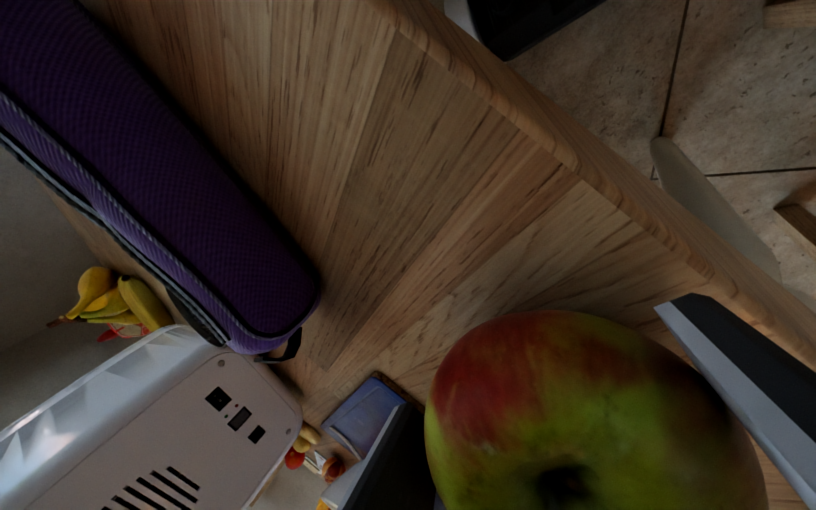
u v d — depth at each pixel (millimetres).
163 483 242
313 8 79
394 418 94
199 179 123
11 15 100
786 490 93
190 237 118
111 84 112
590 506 56
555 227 81
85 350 1216
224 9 93
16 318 1075
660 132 609
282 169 126
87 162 106
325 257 150
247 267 130
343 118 95
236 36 97
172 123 124
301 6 80
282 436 327
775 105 513
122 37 128
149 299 472
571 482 59
